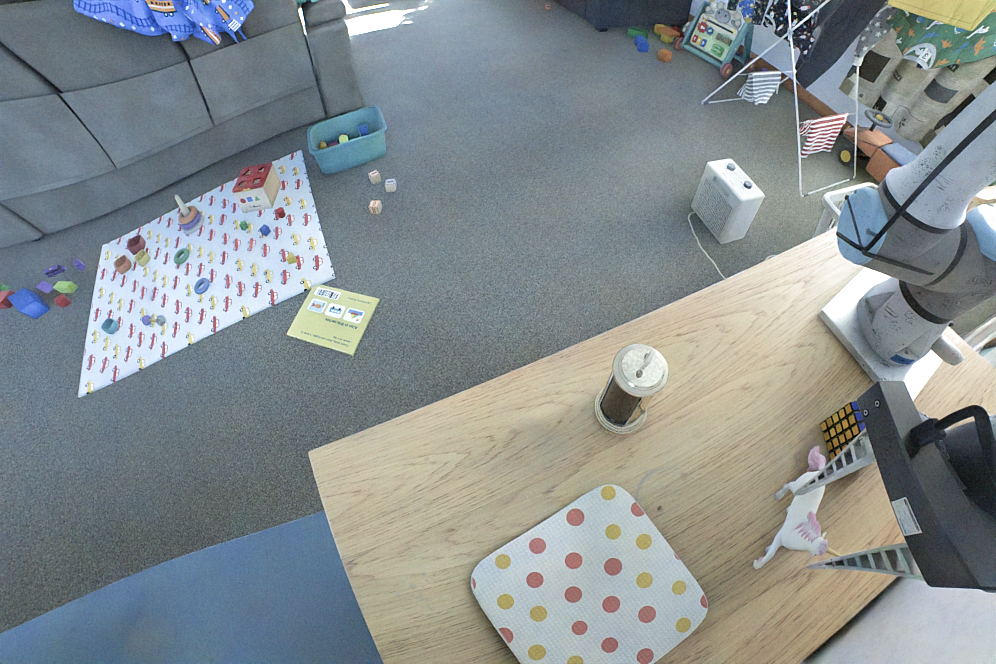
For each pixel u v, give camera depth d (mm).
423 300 1509
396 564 391
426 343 1421
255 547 649
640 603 357
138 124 1566
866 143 1883
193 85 1590
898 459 211
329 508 418
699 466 446
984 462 200
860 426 393
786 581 370
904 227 357
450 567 392
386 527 411
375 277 1560
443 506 425
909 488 201
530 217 1719
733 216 1532
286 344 1410
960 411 185
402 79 2343
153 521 1049
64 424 1200
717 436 463
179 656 539
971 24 1095
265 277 1557
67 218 1687
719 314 550
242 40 1585
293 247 1635
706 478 438
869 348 504
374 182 1823
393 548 400
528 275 1568
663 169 1902
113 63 1387
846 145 1987
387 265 1589
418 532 410
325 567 644
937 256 367
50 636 550
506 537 410
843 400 481
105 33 1299
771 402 483
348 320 1454
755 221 1748
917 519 193
